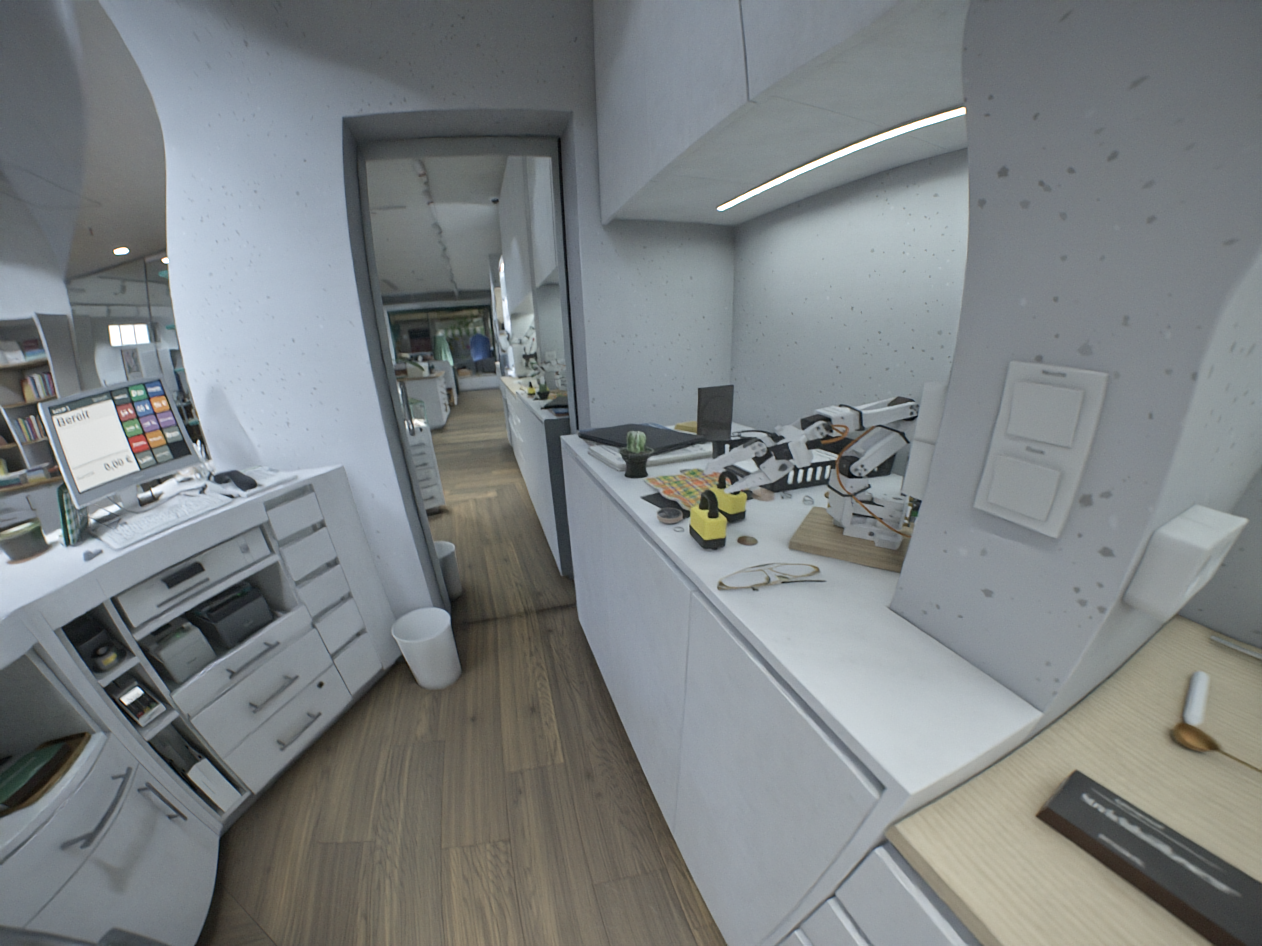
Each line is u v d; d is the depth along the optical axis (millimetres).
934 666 387
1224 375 199
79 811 481
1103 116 186
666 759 873
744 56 488
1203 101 160
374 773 1159
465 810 1060
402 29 824
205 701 882
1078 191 216
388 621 1538
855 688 373
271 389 1158
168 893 563
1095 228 216
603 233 1254
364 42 812
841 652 421
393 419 1451
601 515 1073
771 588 542
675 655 715
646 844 966
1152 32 169
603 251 1277
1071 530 288
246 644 1008
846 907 329
